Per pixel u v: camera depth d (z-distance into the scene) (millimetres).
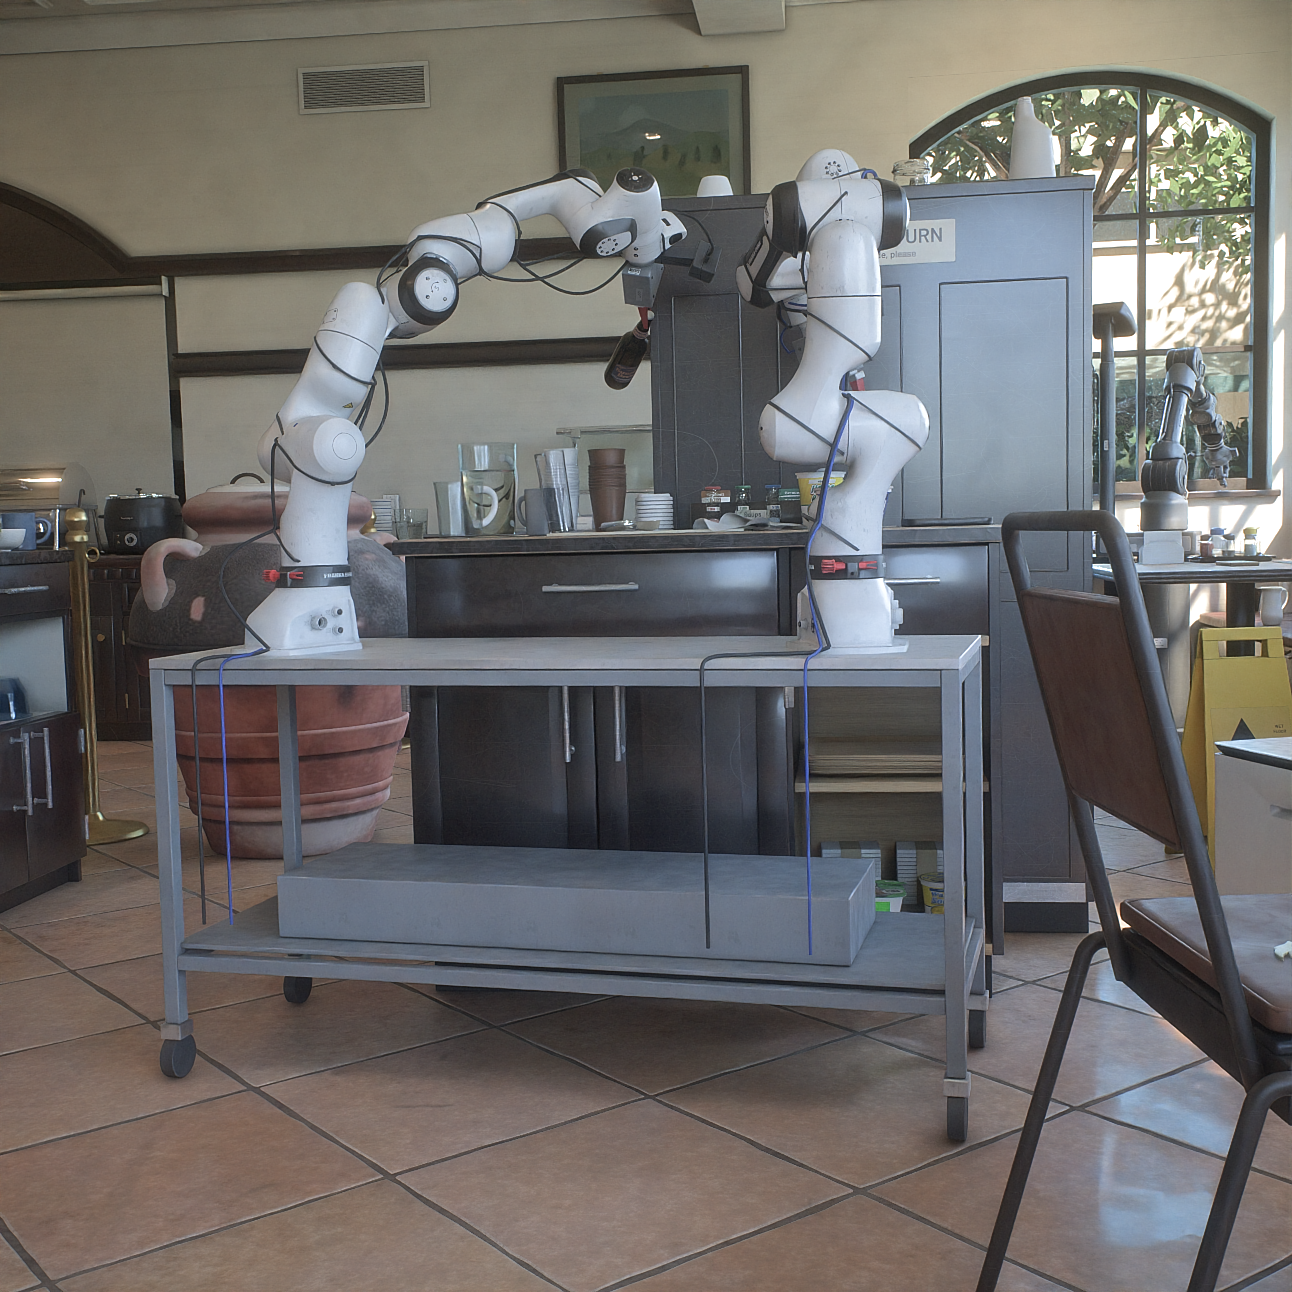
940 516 3261
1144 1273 1838
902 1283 1824
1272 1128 2255
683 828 2867
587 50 6954
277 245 7197
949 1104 2211
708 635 2833
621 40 6932
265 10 7031
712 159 6910
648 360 7026
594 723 2874
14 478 6943
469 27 7007
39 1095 2516
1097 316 5334
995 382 3227
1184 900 1663
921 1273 1847
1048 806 3280
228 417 7290
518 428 7124
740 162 6897
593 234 2860
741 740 2841
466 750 2907
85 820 4057
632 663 2301
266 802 4194
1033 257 3198
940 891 2950
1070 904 3308
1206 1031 1467
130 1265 1924
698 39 6891
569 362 7054
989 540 2741
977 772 2573
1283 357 6691
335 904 2548
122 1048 2731
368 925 2535
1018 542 1628
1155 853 4063
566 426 7096
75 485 7037
